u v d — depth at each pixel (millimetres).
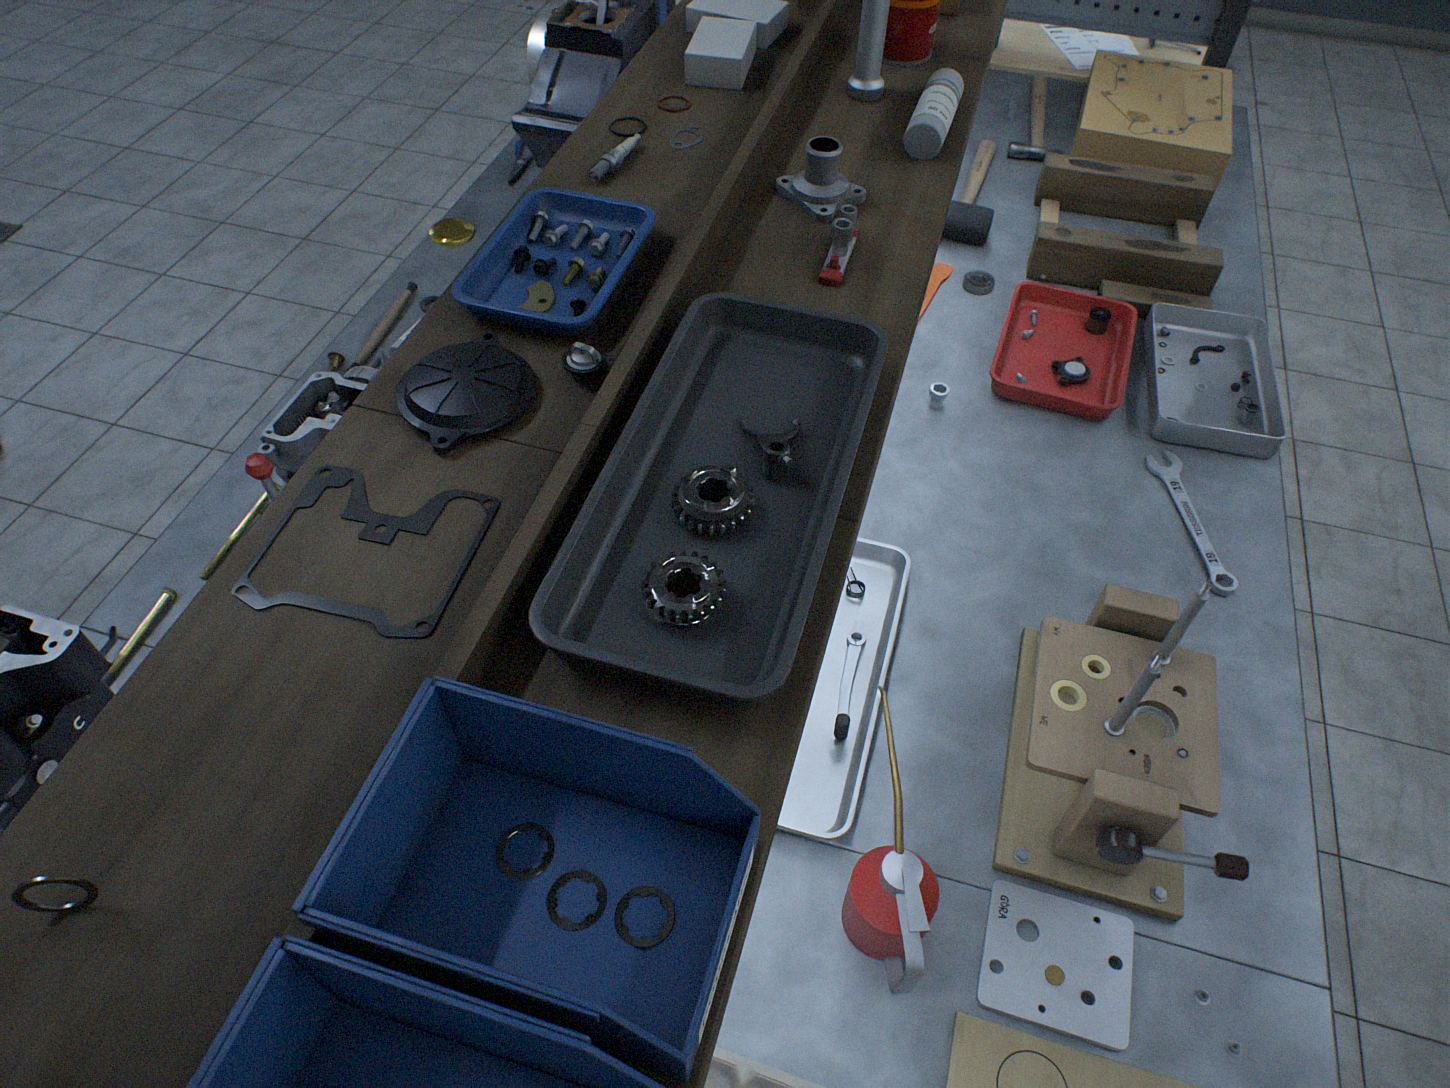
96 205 3205
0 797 648
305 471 596
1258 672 1062
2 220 3139
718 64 910
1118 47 2059
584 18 1474
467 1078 383
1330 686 2109
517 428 624
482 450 611
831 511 544
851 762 980
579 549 532
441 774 448
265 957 348
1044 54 2033
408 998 352
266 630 521
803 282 731
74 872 436
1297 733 1015
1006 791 949
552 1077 384
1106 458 1269
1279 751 1001
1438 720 2061
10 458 2464
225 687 498
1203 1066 811
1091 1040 814
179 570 1121
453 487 590
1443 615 2239
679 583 535
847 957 861
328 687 499
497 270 721
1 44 3936
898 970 838
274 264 3016
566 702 497
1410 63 4090
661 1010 400
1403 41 4181
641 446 597
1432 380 2773
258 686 499
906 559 1115
